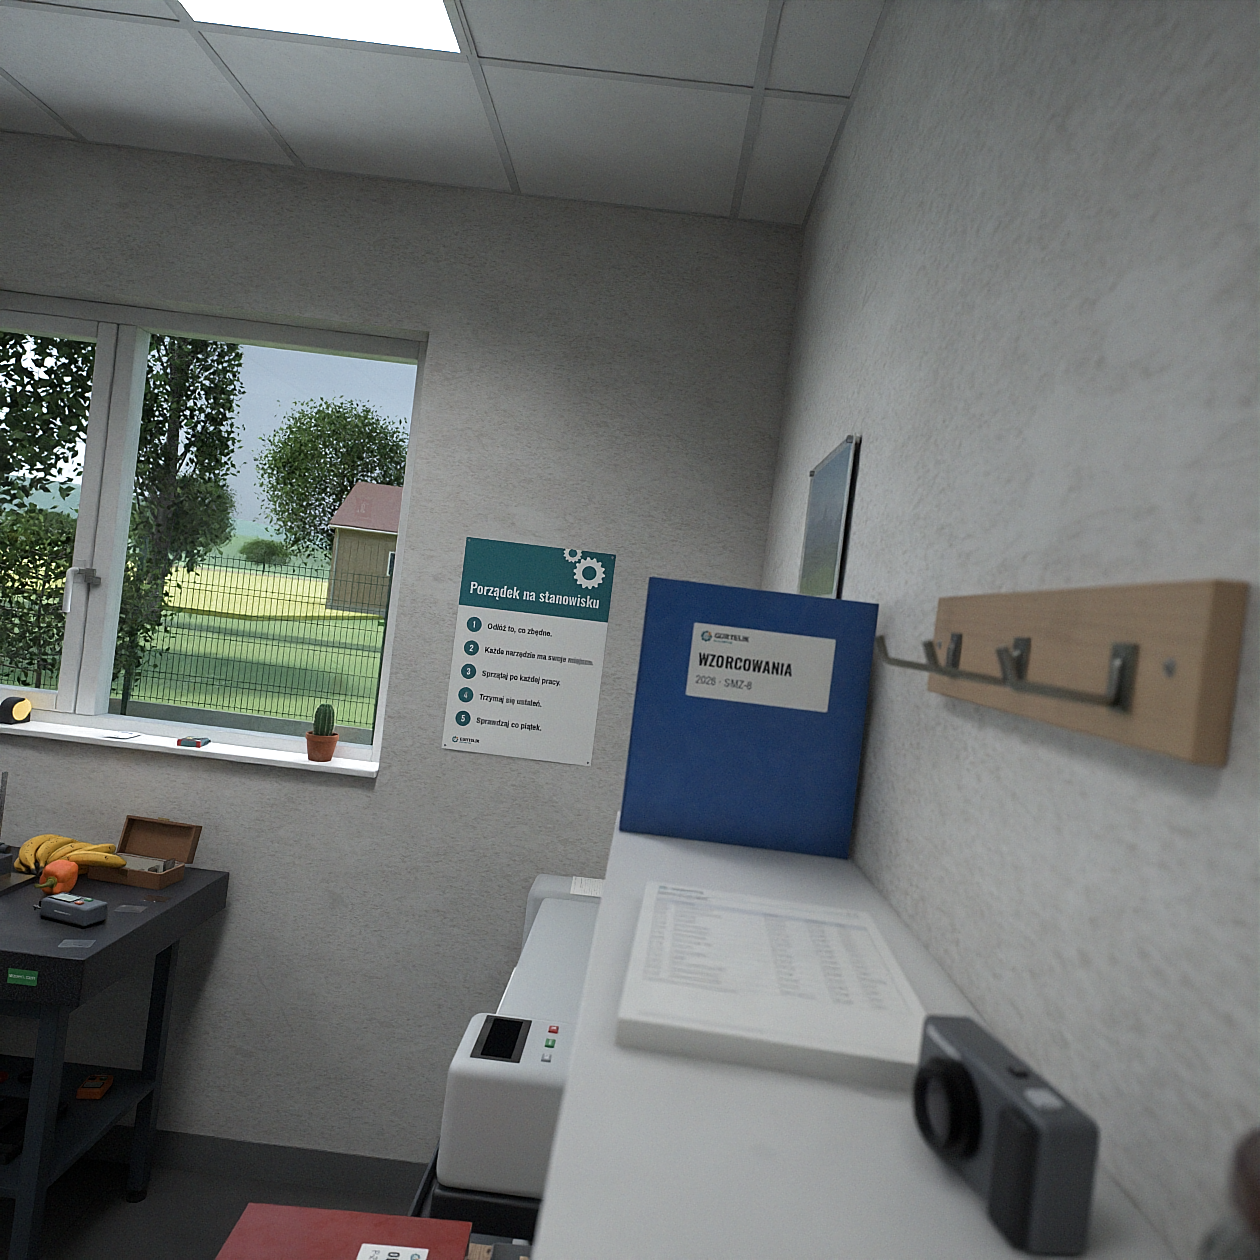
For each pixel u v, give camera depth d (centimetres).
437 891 253.0
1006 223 84.9
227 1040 254.6
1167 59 58.4
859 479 136.5
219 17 187.5
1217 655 43.7
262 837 253.9
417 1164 253.3
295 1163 253.9
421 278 251.5
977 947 71.0
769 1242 40.4
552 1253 38.1
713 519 250.5
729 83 188.3
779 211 242.0
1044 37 81.2
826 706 111.3
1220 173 50.7
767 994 62.9
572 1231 39.6
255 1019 254.4
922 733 91.1
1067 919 57.4
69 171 253.1
